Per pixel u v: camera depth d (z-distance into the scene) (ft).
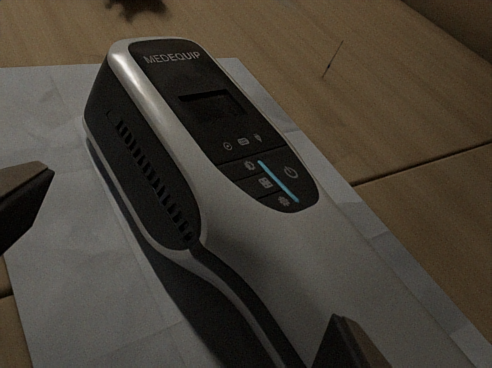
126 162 0.697
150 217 0.653
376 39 1.700
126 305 0.608
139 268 0.656
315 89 1.246
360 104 1.265
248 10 1.513
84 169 0.762
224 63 1.186
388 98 1.352
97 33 1.102
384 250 0.849
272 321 0.528
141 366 0.555
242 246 0.550
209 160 0.604
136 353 0.565
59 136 0.801
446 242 0.930
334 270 0.517
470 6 2.028
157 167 0.641
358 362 0.265
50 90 0.885
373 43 1.658
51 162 0.751
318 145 1.046
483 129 1.403
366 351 0.278
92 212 0.702
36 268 0.606
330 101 1.222
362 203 0.933
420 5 2.194
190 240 0.592
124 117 0.702
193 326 0.616
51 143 0.782
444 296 0.809
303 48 1.425
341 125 1.146
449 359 0.479
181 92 0.702
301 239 0.537
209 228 0.567
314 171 0.962
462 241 0.950
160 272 0.662
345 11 1.829
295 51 1.390
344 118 1.178
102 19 1.160
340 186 0.952
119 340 0.570
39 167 0.343
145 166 0.666
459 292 0.833
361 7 1.937
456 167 1.174
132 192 0.686
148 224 0.656
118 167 0.714
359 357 0.271
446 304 0.796
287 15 1.593
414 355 0.468
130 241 0.685
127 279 0.636
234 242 0.555
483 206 1.076
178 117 0.653
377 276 0.533
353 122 1.177
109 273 0.635
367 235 0.865
